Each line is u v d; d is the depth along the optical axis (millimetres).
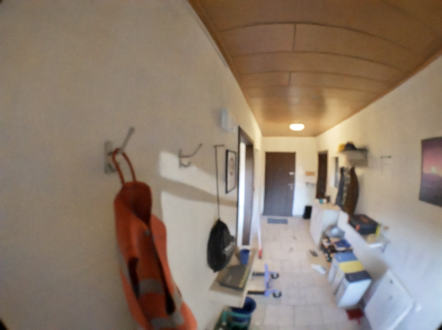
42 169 121
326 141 3138
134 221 200
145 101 343
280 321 945
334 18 410
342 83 1042
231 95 1130
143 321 161
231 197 1160
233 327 928
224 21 602
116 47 223
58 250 123
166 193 438
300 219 3969
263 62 990
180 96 493
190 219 572
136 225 202
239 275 817
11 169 65
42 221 109
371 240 874
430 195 351
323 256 2028
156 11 297
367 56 571
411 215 541
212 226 792
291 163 4261
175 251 461
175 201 482
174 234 465
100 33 172
